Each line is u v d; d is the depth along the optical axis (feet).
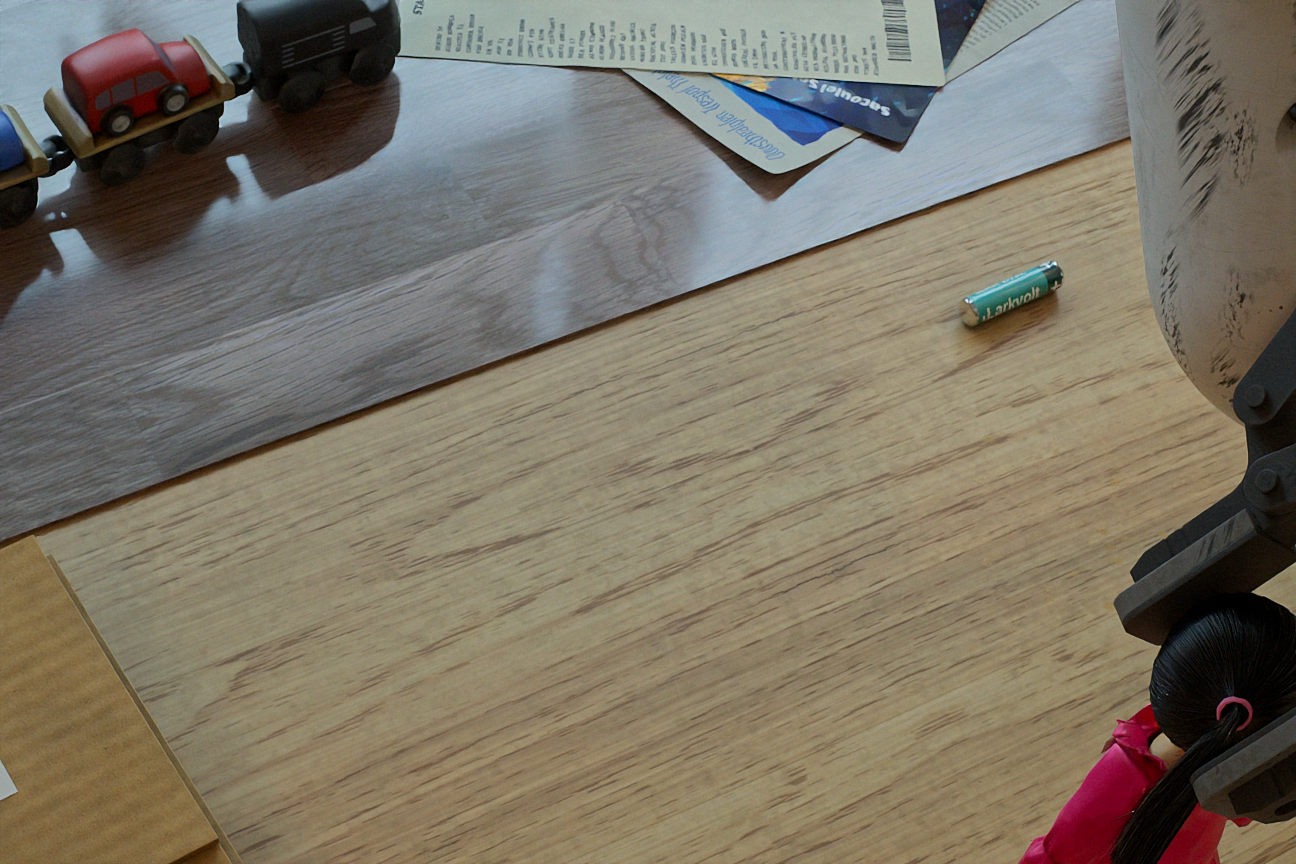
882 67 2.947
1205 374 1.956
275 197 2.731
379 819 2.236
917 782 2.309
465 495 2.488
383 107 2.840
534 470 2.516
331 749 2.280
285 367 2.571
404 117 2.831
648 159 2.817
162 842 2.052
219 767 2.257
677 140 2.842
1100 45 3.021
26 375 2.536
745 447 2.558
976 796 2.303
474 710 2.322
